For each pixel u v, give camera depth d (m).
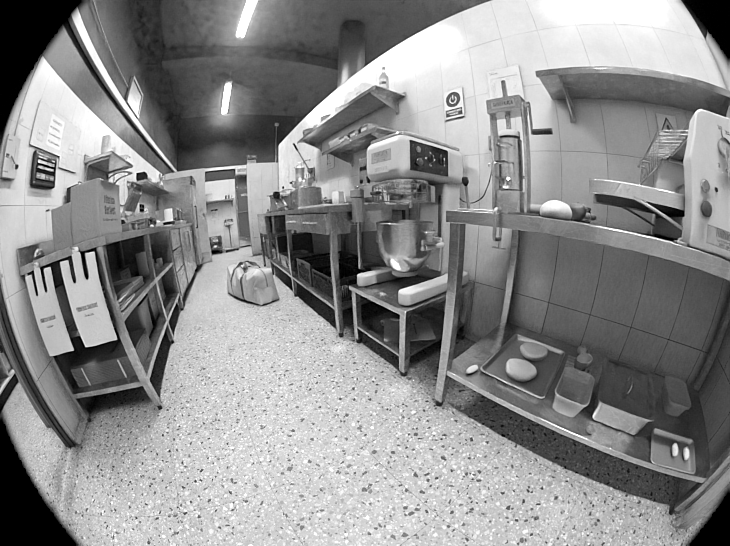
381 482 0.607
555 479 0.475
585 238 0.420
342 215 1.425
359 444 0.774
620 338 0.740
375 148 1.101
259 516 0.411
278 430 0.804
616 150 0.607
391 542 0.382
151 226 1.239
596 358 0.791
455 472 0.623
